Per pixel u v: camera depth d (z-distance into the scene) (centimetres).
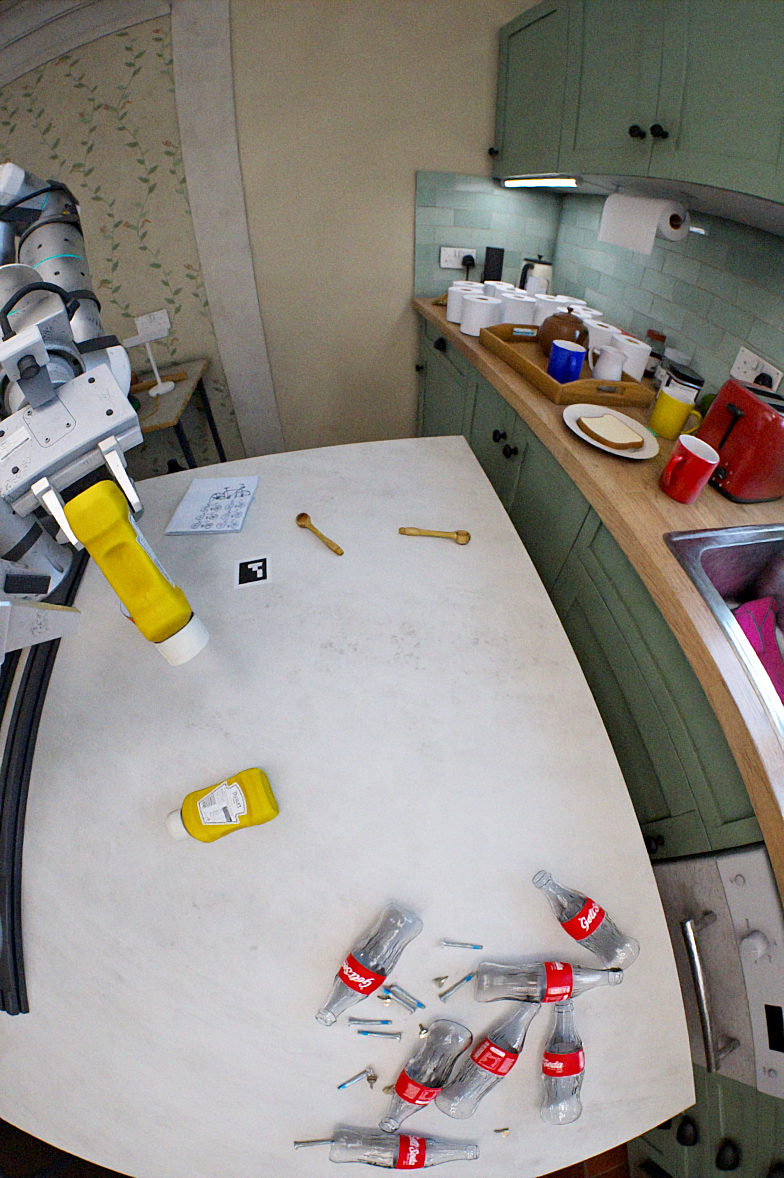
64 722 52.0
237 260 108.1
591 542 67.8
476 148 83.3
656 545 48.8
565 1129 18.5
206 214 90.1
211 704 55.5
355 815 46.8
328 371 155.8
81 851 40.4
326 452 94.0
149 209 81.5
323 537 73.8
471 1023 30.5
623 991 30.6
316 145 77.9
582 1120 19.0
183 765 49.8
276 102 60.6
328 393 164.5
